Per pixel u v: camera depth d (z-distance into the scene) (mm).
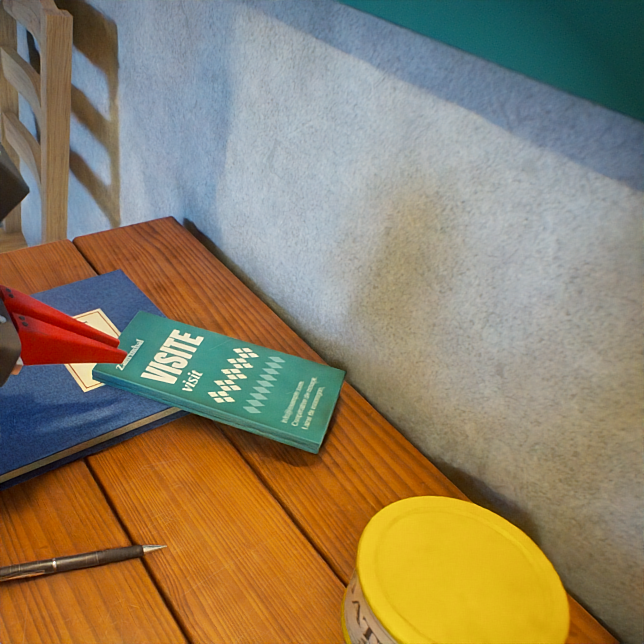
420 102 487
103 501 519
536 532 514
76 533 497
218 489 534
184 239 818
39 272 749
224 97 709
